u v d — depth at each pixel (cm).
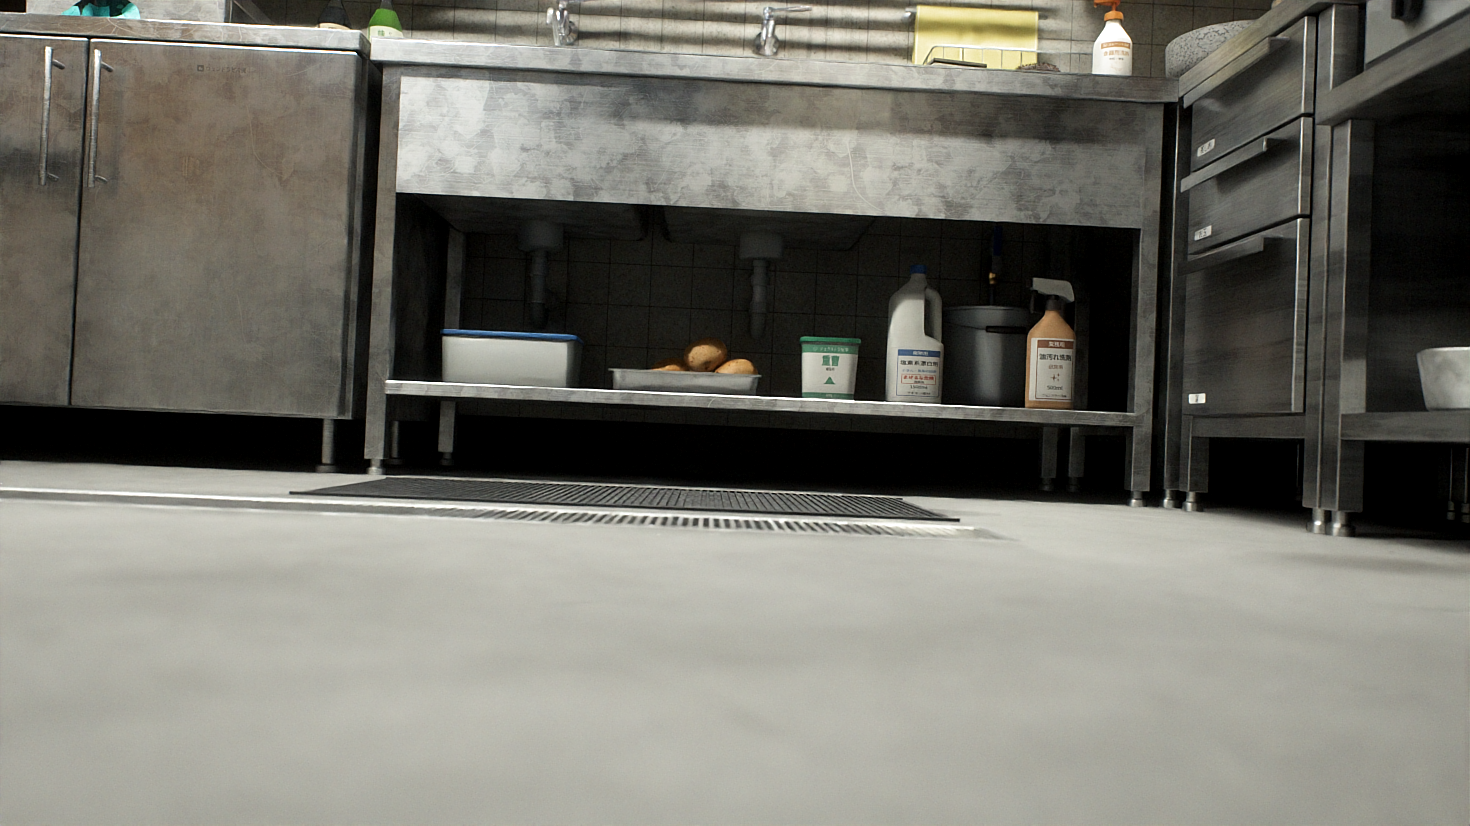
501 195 190.6
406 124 190.3
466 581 71.1
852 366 198.2
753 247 223.8
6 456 200.1
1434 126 145.9
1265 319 160.1
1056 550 108.6
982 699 44.8
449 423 241.9
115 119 184.8
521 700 41.4
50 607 56.0
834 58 252.4
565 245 249.9
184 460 213.6
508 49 189.4
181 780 31.0
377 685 42.8
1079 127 193.7
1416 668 55.4
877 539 112.1
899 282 251.9
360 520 108.7
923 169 192.8
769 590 72.9
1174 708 44.7
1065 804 32.2
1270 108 161.3
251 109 185.5
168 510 110.5
